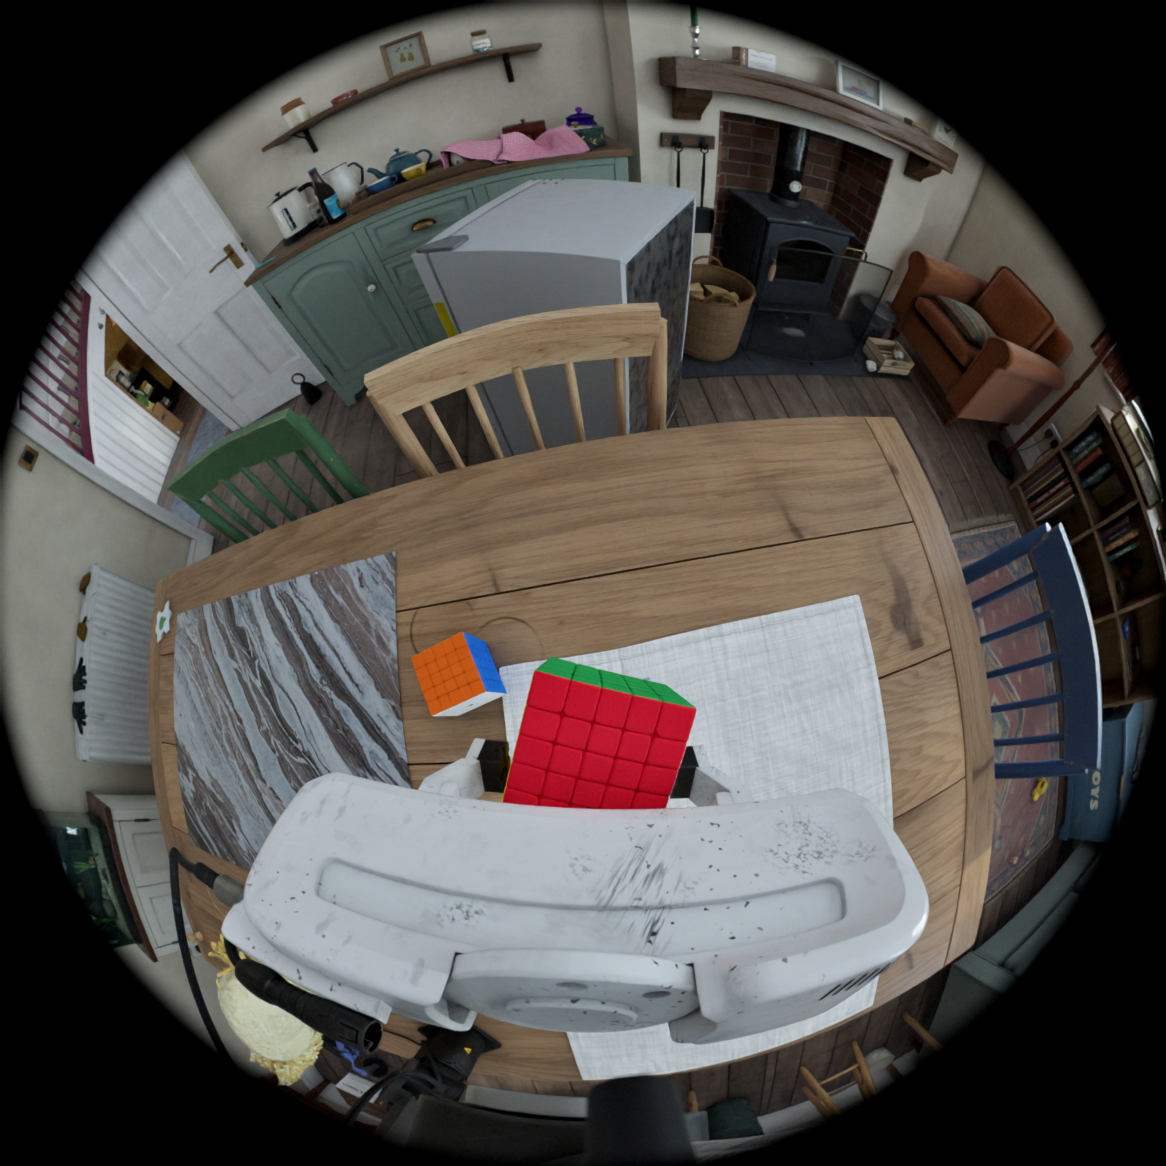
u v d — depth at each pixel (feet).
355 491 1.949
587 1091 1.992
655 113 1.946
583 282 1.746
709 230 3.488
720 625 1.321
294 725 1.374
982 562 1.383
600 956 0.173
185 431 6.503
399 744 1.315
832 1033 1.855
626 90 1.787
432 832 0.319
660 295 2.257
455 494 1.596
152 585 3.552
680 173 2.755
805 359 4.496
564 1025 0.180
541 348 1.442
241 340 4.020
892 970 0.737
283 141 1.472
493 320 2.295
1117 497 1.513
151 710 1.498
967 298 3.019
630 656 1.327
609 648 1.348
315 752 1.331
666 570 1.405
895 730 1.122
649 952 0.208
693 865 0.286
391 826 0.317
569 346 1.443
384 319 4.008
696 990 0.167
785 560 1.365
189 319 3.028
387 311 3.900
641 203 1.781
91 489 2.270
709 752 1.203
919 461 3.994
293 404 5.631
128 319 2.189
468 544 1.520
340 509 1.661
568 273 1.716
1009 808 2.395
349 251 2.876
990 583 3.359
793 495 1.436
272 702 1.415
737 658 1.282
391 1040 0.843
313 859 0.251
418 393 1.495
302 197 2.221
